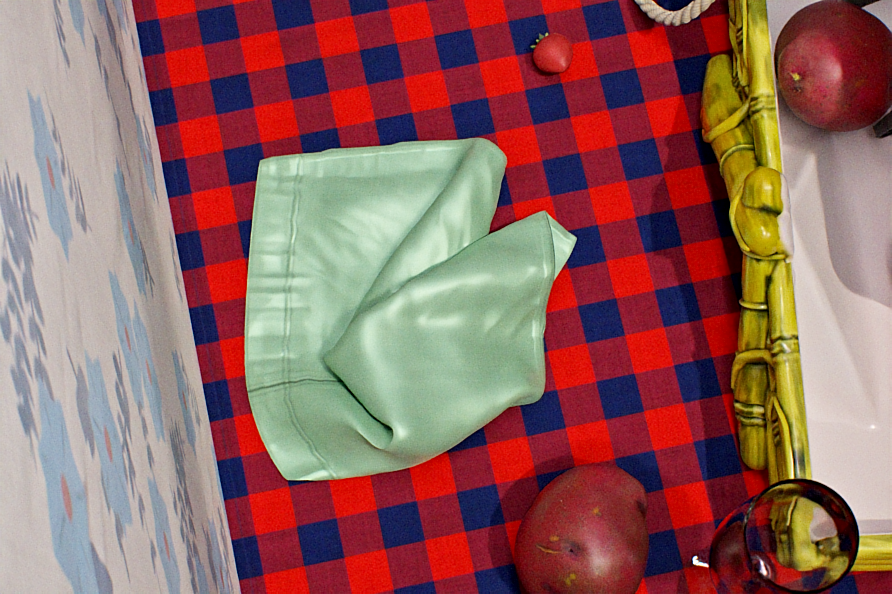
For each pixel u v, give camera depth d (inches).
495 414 41.02
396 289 41.71
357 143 43.57
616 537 38.36
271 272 42.59
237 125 43.68
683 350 42.22
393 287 41.73
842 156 41.82
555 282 42.65
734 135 40.83
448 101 43.87
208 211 43.08
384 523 41.10
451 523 41.10
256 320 42.28
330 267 42.59
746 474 41.44
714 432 41.70
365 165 43.29
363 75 44.04
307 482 41.34
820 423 40.12
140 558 24.87
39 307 20.64
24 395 18.51
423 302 41.00
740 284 42.66
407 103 43.85
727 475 41.43
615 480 39.16
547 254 41.96
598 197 43.23
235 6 44.52
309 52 44.20
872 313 40.80
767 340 39.69
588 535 38.30
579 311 42.46
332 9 44.51
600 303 42.52
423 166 43.30
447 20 44.44
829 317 39.53
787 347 38.59
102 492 22.58
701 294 42.59
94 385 23.85
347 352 40.69
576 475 39.36
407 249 41.97
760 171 38.64
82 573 19.82
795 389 38.34
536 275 41.75
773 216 38.53
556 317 42.42
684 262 42.80
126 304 29.61
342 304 42.34
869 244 41.25
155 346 32.94
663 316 42.44
